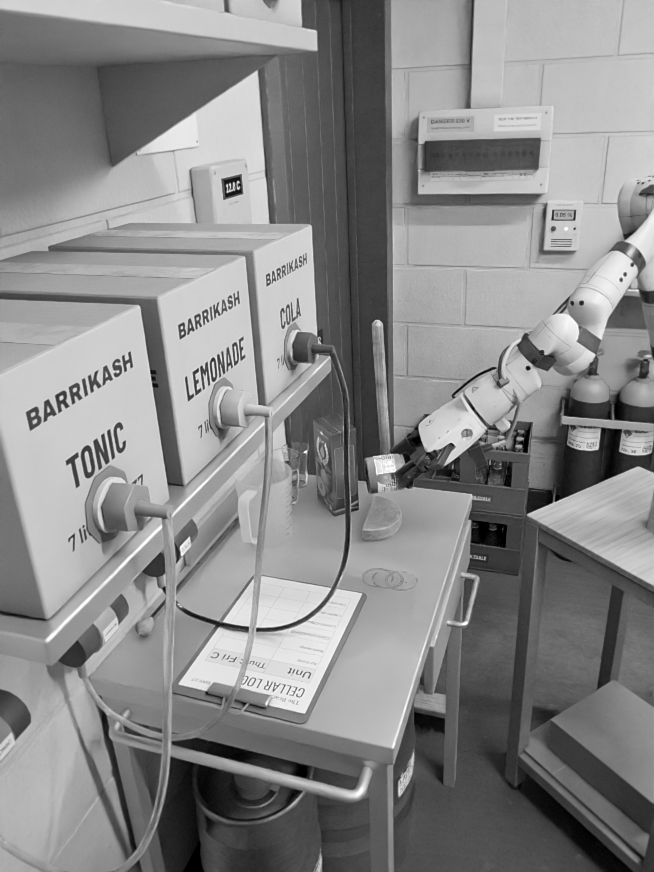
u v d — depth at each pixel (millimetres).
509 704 2255
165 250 904
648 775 1709
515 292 2709
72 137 1010
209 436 797
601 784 1773
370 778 1038
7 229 911
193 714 1117
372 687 1116
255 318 901
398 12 2455
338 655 1180
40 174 957
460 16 2401
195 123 1310
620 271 1181
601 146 2425
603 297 1170
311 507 1619
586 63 2343
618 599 1948
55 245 959
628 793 1702
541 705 2246
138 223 1110
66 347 557
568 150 2461
